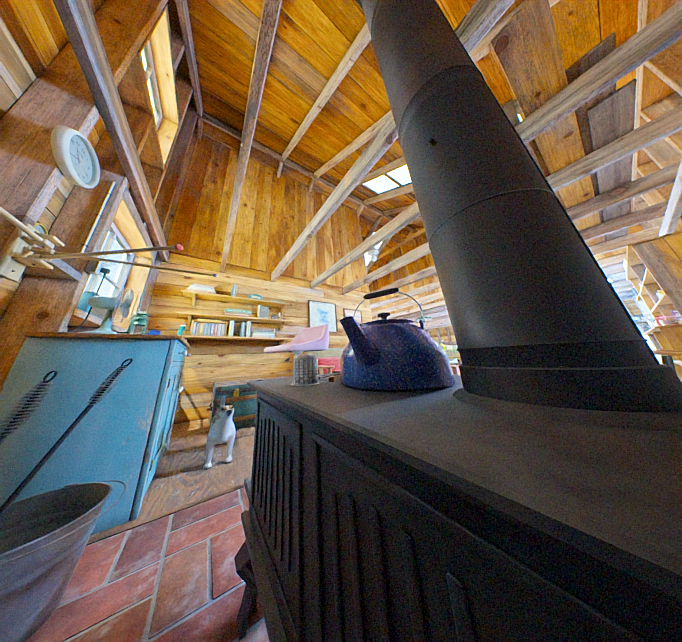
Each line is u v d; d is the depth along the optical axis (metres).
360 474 0.176
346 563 0.175
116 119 0.865
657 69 1.047
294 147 2.943
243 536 0.577
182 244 2.184
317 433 0.246
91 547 0.562
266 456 0.388
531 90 0.897
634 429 0.130
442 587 0.111
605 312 0.172
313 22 1.395
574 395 0.157
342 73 1.588
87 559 0.527
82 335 0.715
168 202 2.008
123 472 0.678
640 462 0.093
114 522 0.636
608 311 0.173
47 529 0.504
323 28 1.415
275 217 3.044
